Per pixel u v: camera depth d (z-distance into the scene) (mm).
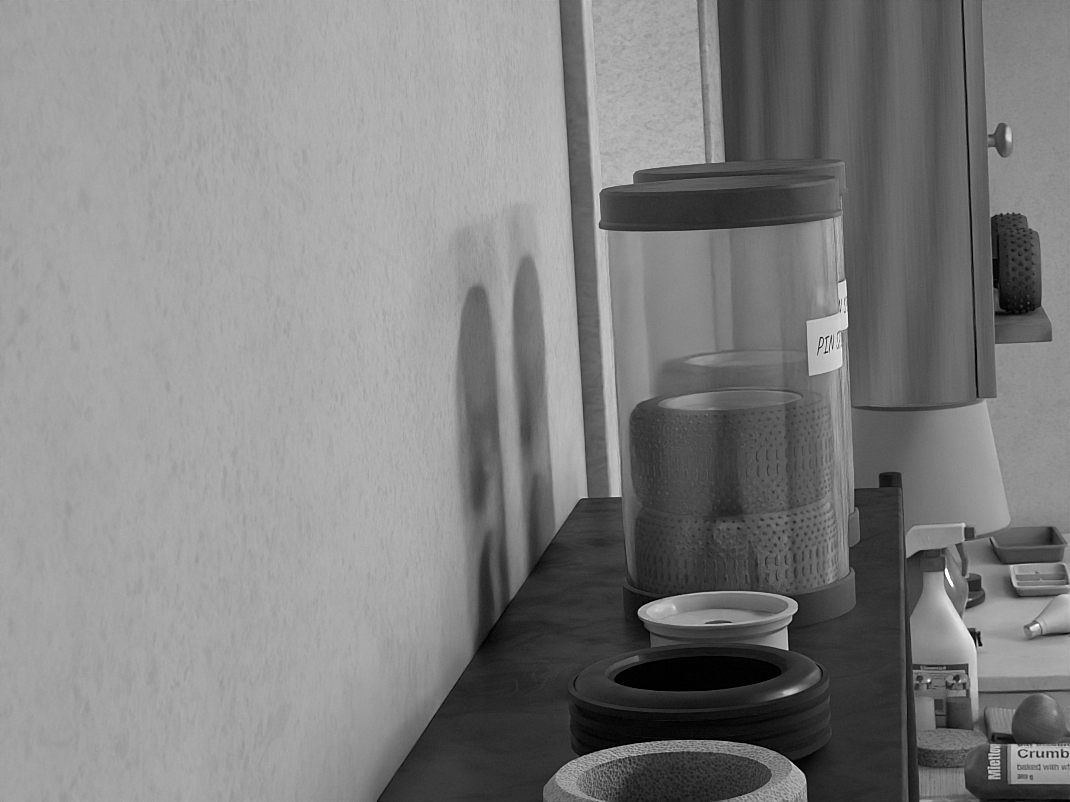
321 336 782
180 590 621
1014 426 4498
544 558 1213
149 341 604
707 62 2376
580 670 989
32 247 525
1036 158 4430
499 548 1102
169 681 609
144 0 611
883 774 826
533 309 1233
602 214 1055
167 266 621
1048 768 3051
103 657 560
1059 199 4434
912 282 2492
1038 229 4446
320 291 783
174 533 618
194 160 649
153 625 598
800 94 2481
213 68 670
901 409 3542
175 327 626
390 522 874
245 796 673
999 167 4440
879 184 2483
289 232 747
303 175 767
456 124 1038
